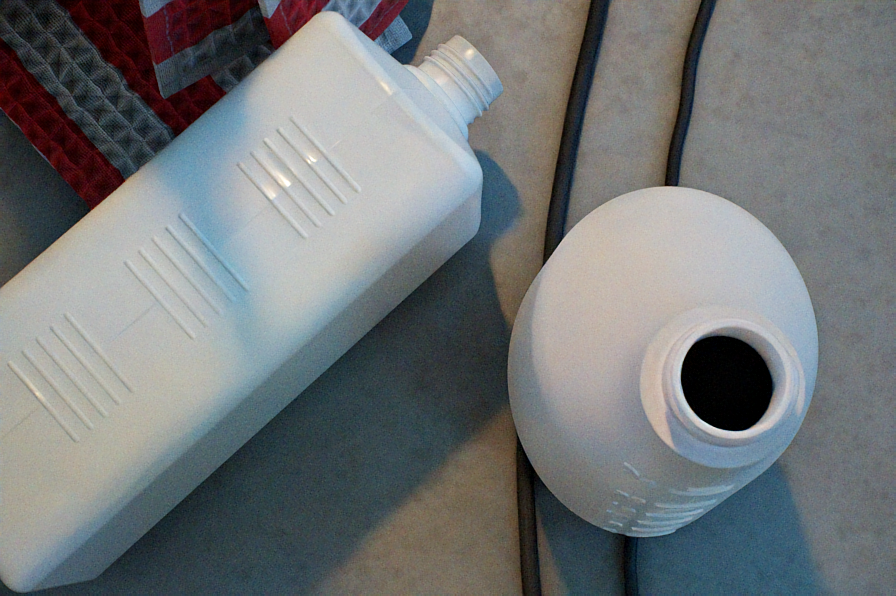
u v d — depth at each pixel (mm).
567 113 511
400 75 437
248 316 413
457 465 498
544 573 492
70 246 418
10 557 405
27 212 515
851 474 494
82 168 503
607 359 350
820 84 515
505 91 518
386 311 488
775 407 304
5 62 508
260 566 494
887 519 492
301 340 419
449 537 494
